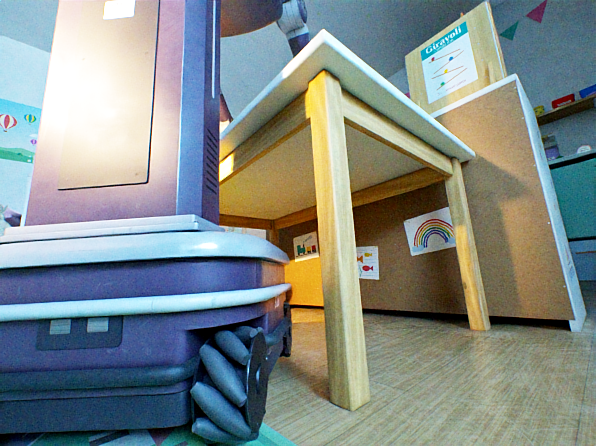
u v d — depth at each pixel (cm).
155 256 29.7
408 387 43.5
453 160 88.9
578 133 209.7
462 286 92.3
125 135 35.4
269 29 271.2
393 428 32.4
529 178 81.3
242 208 138.1
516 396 38.4
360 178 104.7
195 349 31.4
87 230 32.1
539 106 218.0
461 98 106.3
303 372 53.2
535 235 79.0
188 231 32.1
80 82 37.5
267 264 43.3
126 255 29.9
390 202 116.4
